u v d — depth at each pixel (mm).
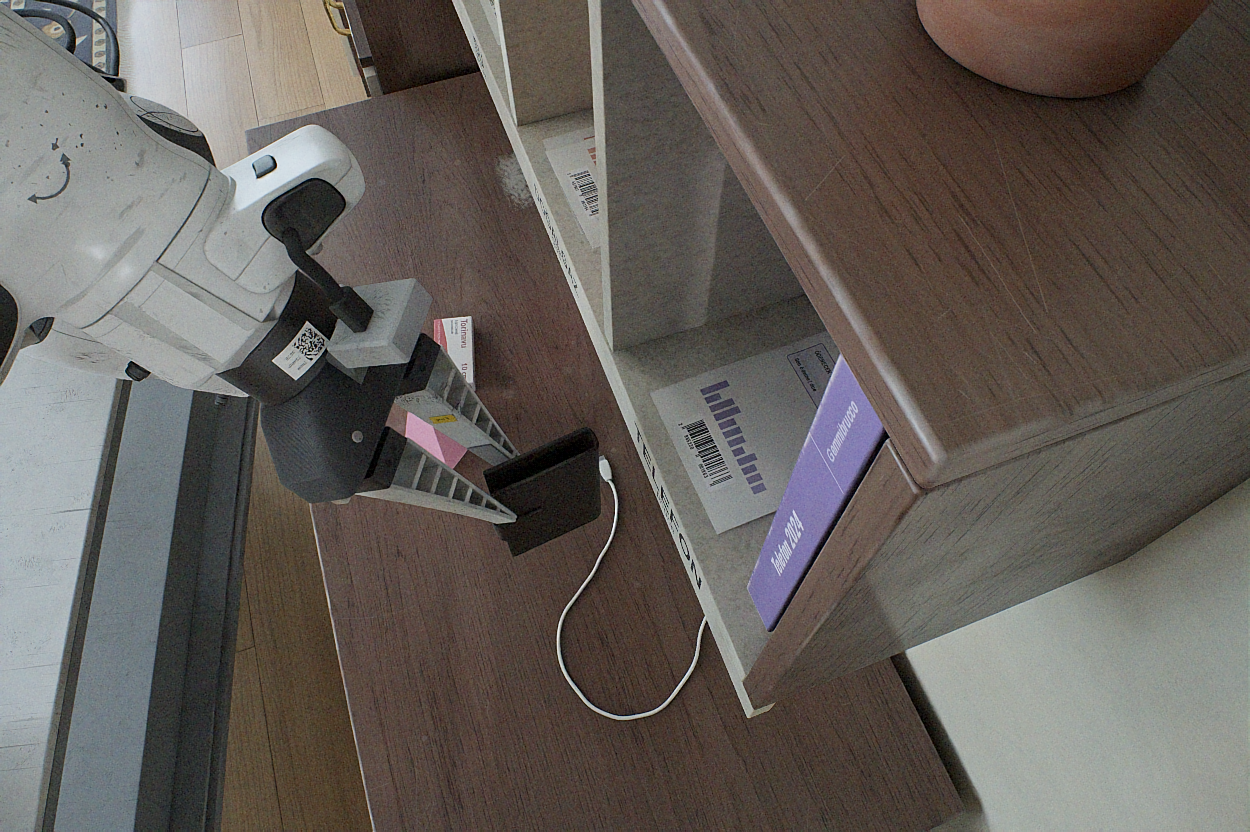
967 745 742
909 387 178
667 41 247
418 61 1246
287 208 326
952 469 174
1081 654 535
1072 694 558
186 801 1230
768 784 750
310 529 1684
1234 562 391
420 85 1283
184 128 582
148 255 301
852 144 215
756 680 401
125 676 1225
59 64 281
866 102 223
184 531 1381
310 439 370
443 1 1178
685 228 444
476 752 765
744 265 492
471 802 743
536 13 550
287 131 1178
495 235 1077
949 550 249
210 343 328
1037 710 608
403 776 754
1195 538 412
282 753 1469
